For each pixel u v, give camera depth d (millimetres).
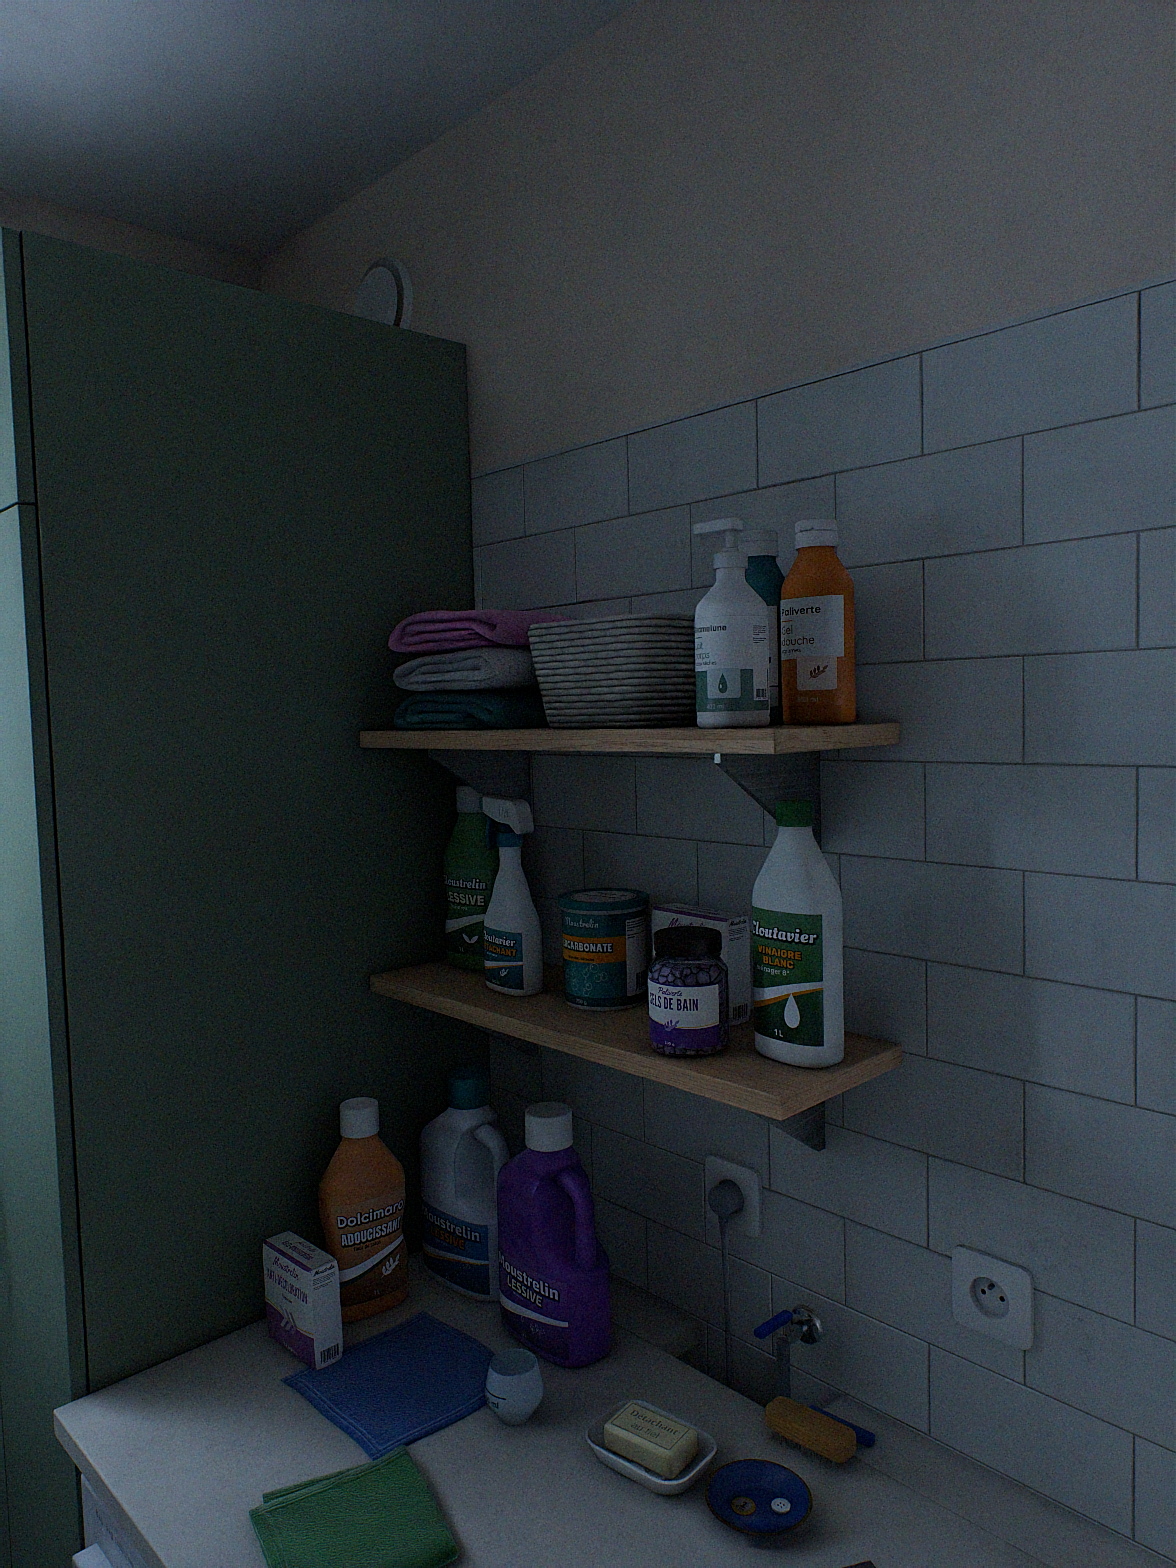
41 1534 1354
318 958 1428
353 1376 1252
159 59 1380
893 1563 962
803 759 1147
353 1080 1470
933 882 1082
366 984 1480
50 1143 1226
